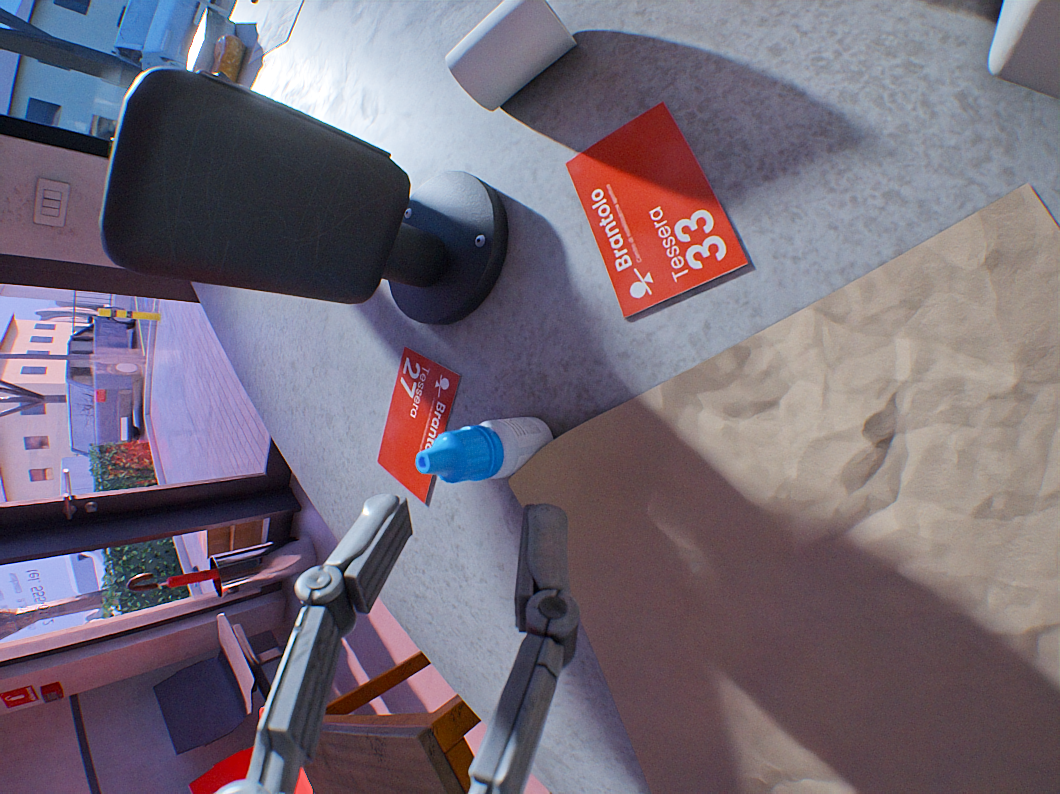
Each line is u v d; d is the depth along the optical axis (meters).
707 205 0.144
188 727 1.377
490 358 0.211
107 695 1.349
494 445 0.155
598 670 0.173
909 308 0.105
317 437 0.324
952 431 0.097
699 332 0.149
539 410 0.193
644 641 0.160
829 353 0.121
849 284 0.116
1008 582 0.083
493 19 0.158
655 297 0.158
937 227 0.098
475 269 0.201
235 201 0.104
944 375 0.099
